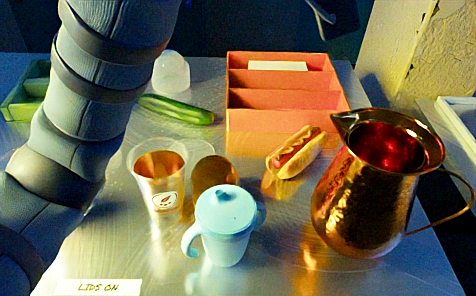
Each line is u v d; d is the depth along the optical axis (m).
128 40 0.190
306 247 0.562
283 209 0.616
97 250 0.548
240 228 0.455
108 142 0.278
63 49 0.206
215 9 2.253
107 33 0.186
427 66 0.923
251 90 0.791
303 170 0.686
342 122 0.477
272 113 0.731
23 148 0.299
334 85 0.843
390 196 0.444
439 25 0.850
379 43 1.086
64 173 0.290
